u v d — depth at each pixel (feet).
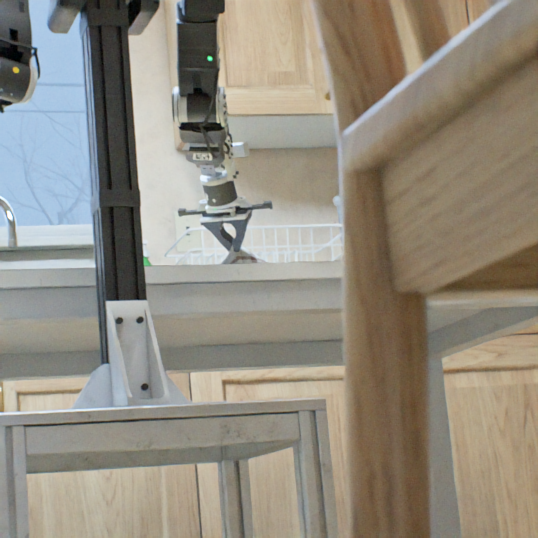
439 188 1.851
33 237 13.171
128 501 10.606
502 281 2.074
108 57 7.245
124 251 7.037
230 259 8.778
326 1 2.109
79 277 7.500
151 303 7.595
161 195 13.298
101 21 7.274
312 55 12.741
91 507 10.540
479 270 2.069
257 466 10.870
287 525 10.817
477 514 11.152
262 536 10.758
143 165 13.326
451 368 11.378
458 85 1.717
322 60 12.751
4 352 9.628
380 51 2.079
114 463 7.432
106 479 10.609
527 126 1.624
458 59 1.707
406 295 2.004
